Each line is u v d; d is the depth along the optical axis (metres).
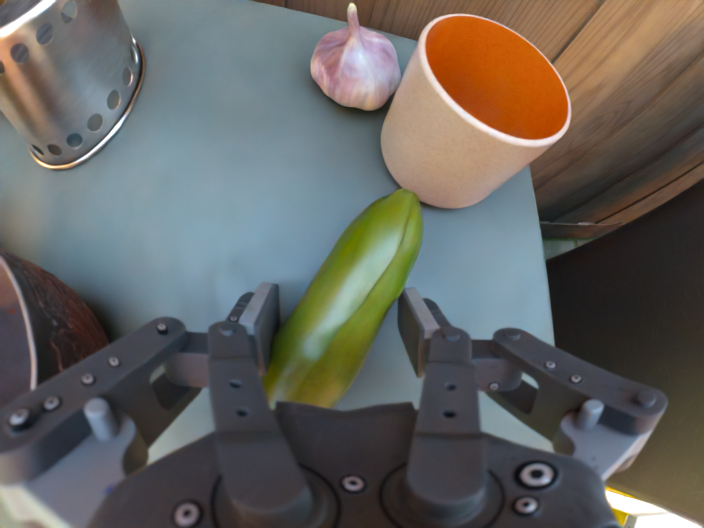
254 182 0.138
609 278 0.308
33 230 0.050
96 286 0.064
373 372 0.104
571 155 0.493
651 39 0.283
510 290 0.152
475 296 0.143
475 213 0.175
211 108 0.150
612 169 0.533
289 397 0.065
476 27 0.160
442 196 0.148
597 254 0.342
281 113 0.167
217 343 0.051
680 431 0.107
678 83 0.337
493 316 0.139
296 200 0.141
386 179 0.168
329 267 0.101
